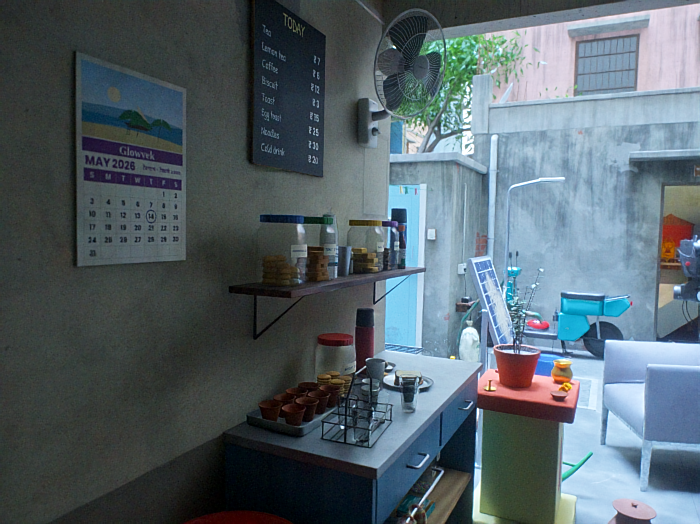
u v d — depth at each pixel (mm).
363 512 1319
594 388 4955
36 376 999
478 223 6930
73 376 1069
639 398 3177
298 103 1746
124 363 1181
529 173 6738
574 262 6551
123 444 1188
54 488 1042
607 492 2971
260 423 1521
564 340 6641
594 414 4255
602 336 6072
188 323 1356
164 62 1245
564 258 6600
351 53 2109
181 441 1352
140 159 1187
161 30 1232
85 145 1062
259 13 1536
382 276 1953
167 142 1256
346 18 2058
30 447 995
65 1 1017
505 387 2533
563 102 6528
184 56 1301
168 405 1306
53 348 1027
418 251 5900
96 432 1123
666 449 3588
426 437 1681
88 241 1078
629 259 6286
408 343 5999
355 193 2200
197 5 1333
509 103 6784
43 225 998
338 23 2001
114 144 1123
